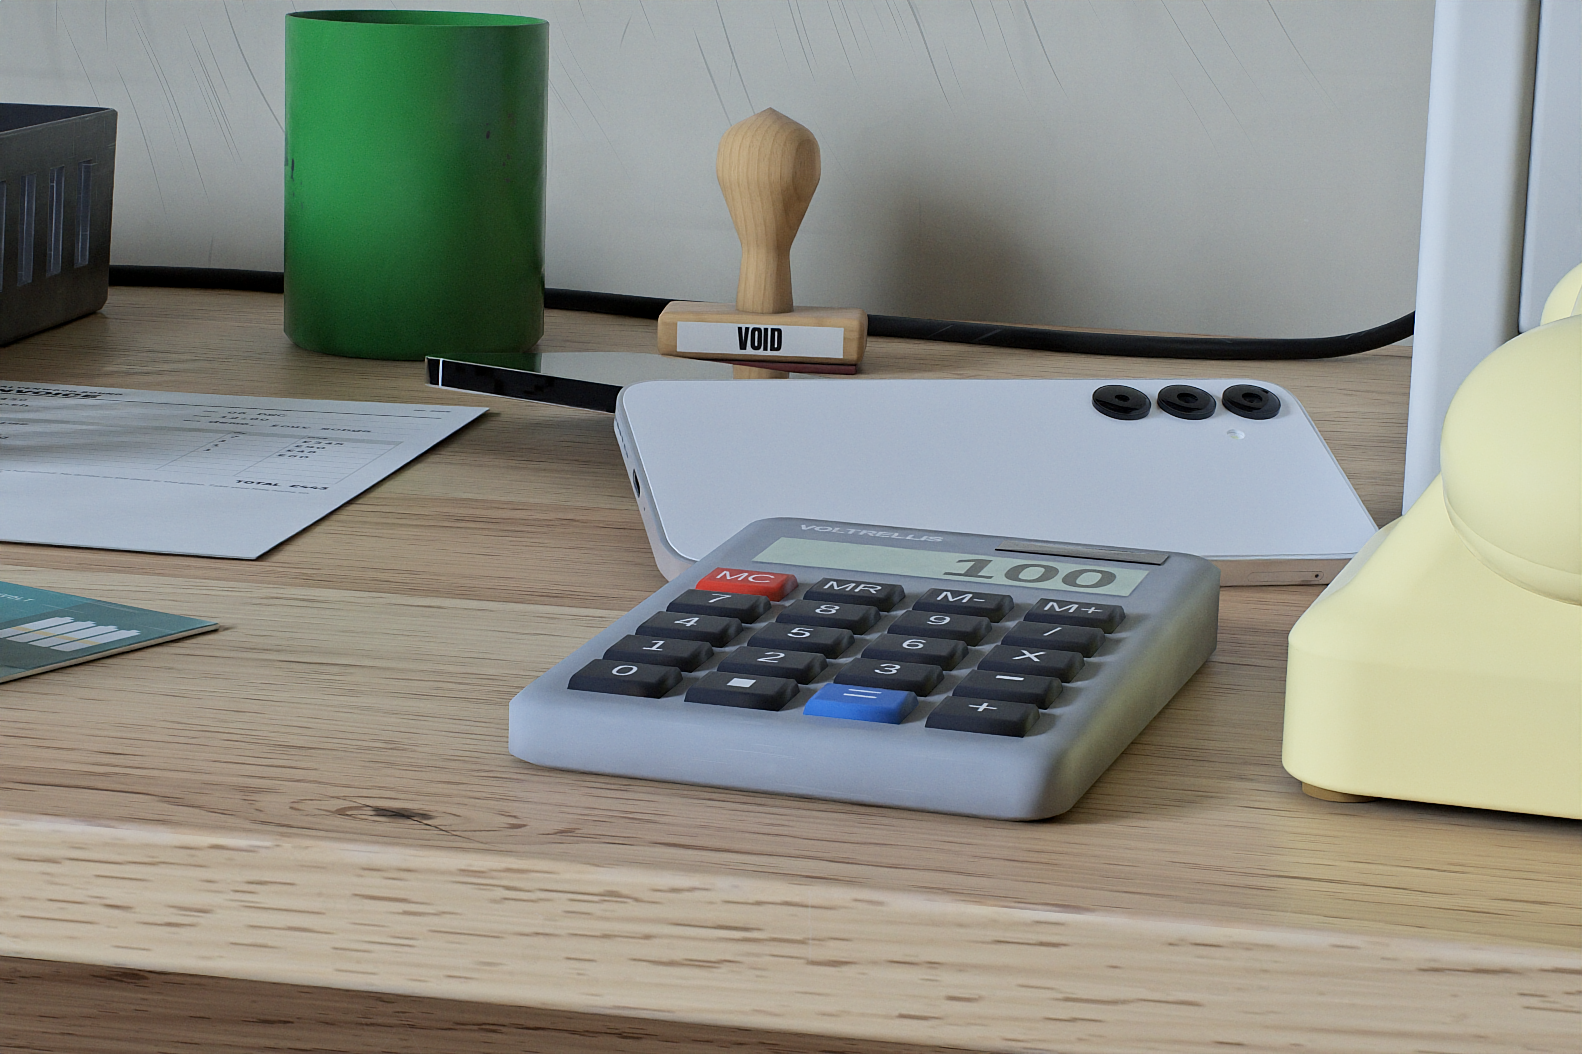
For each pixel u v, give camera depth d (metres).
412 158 1.063
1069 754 0.600
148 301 1.189
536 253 1.097
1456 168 0.751
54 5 1.275
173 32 1.268
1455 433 0.566
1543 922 0.553
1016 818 0.598
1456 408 0.570
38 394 0.990
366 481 0.880
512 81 1.073
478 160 1.070
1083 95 1.208
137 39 1.271
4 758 0.619
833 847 0.582
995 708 0.612
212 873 0.580
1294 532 0.801
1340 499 0.815
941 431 0.820
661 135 1.240
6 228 1.067
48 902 0.586
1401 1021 0.545
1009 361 1.117
